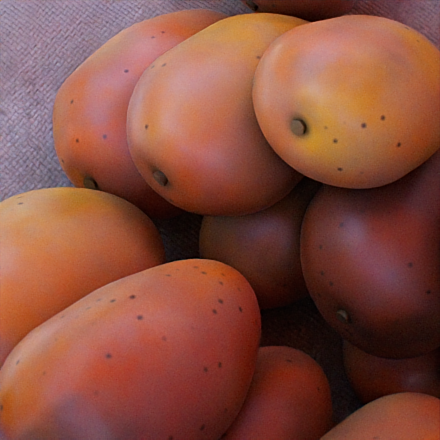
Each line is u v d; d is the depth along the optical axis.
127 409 0.215
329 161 0.276
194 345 0.232
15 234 0.303
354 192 0.311
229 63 0.330
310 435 0.268
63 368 0.221
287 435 0.264
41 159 0.442
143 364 0.223
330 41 0.282
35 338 0.237
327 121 0.271
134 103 0.337
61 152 0.394
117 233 0.321
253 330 0.255
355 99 0.269
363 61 0.274
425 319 0.297
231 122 0.316
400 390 0.343
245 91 0.322
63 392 0.218
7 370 0.236
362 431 0.238
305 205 0.352
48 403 0.218
